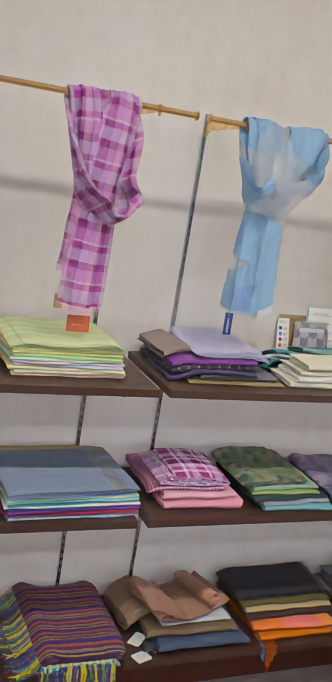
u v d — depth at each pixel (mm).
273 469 2526
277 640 2566
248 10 2280
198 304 2489
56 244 2265
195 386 2193
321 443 2831
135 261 2370
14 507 2077
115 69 2187
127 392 2076
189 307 2480
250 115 2374
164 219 2366
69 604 2444
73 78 2152
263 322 2597
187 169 2348
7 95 2101
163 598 2461
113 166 1969
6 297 2255
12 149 2145
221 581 2722
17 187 2179
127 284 2381
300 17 2345
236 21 2276
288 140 2111
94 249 2029
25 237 2226
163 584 2626
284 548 2906
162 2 2183
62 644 2249
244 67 2325
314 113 2452
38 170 2187
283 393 2272
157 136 2286
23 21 2064
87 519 2163
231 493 2385
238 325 2565
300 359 2400
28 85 1850
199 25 2240
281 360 2444
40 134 2162
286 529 2884
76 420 2445
